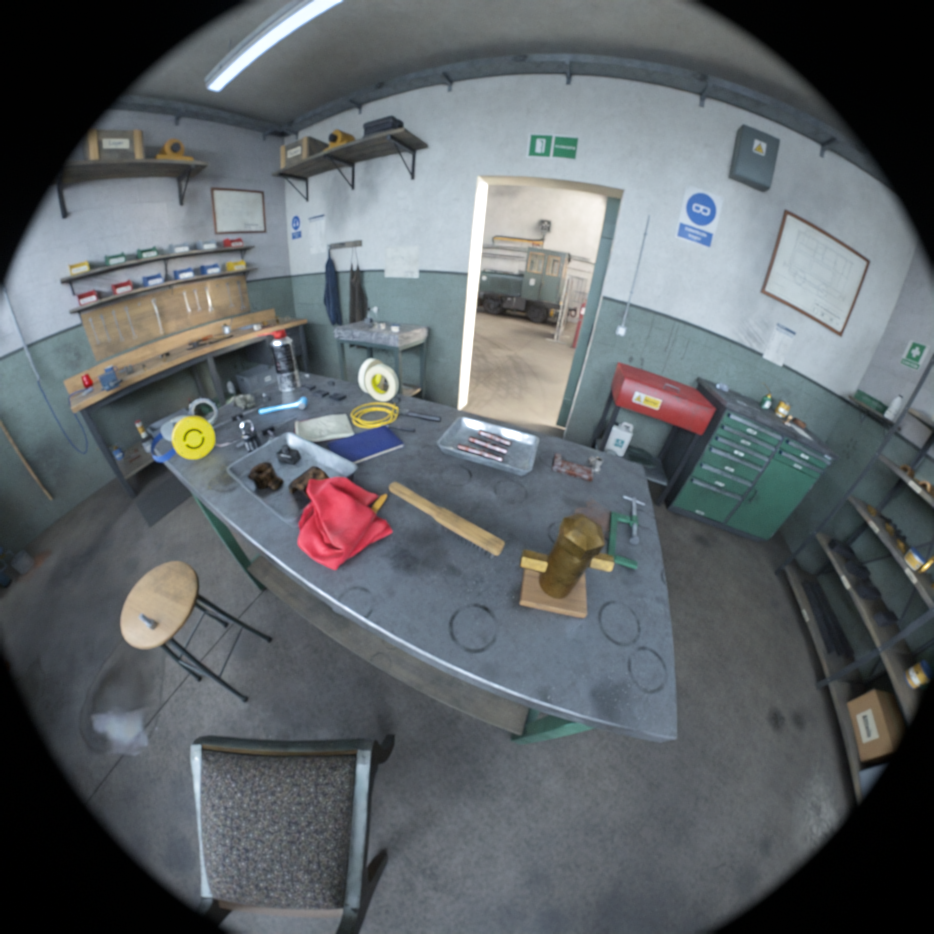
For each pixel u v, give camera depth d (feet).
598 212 31.313
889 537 2.203
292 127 5.324
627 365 6.568
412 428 2.734
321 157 5.344
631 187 4.502
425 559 1.615
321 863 0.885
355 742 1.747
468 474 2.300
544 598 1.425
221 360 7.876
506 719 2.575
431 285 7.765
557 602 1.409
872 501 3.180
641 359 6.656
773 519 5.237
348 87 4.312
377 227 7.204
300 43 2.330
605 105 3.548
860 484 3.605
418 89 4.385
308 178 6.721
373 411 3.034
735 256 4.276
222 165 4.752
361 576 1.468
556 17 2.009
